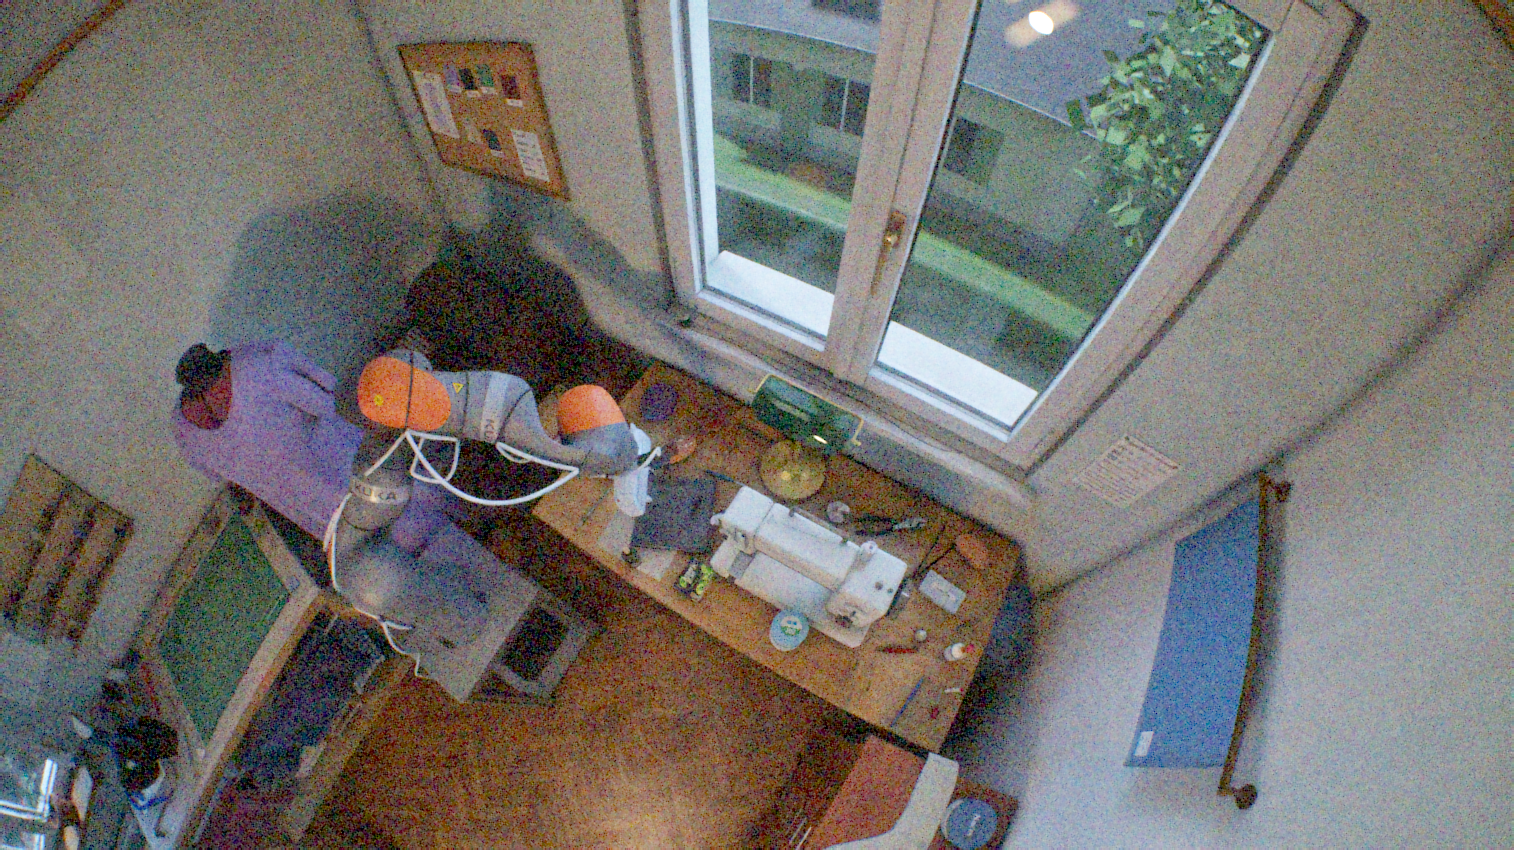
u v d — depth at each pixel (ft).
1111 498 3.121
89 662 2.079
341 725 4.342
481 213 4.810
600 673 5.814
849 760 3.310
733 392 4.940
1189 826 1.348
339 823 4.344
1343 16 0.587
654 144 3.114
